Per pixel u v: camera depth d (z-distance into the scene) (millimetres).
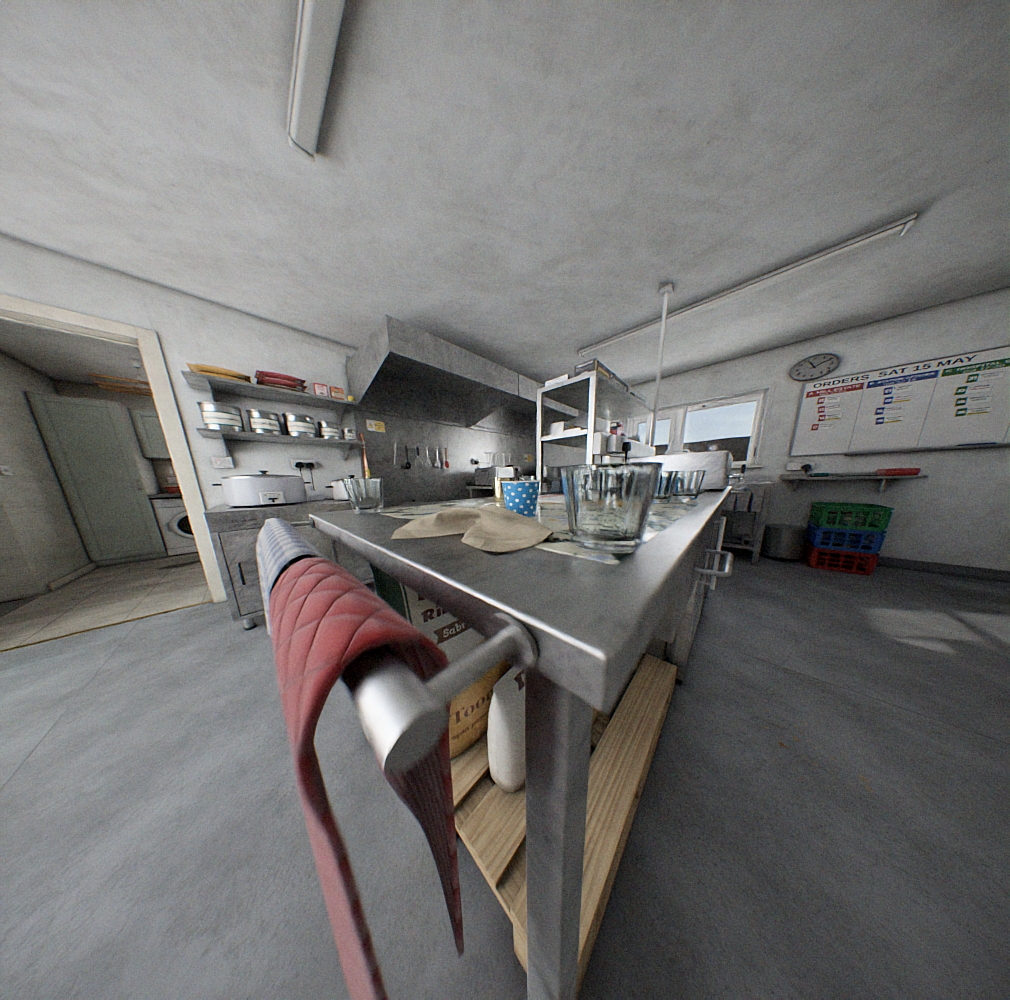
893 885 451
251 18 573
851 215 1048
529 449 3749
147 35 592
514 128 764
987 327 1546
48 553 1916
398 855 501
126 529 2465
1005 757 645
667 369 2529
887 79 685
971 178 925
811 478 1953
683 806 565
